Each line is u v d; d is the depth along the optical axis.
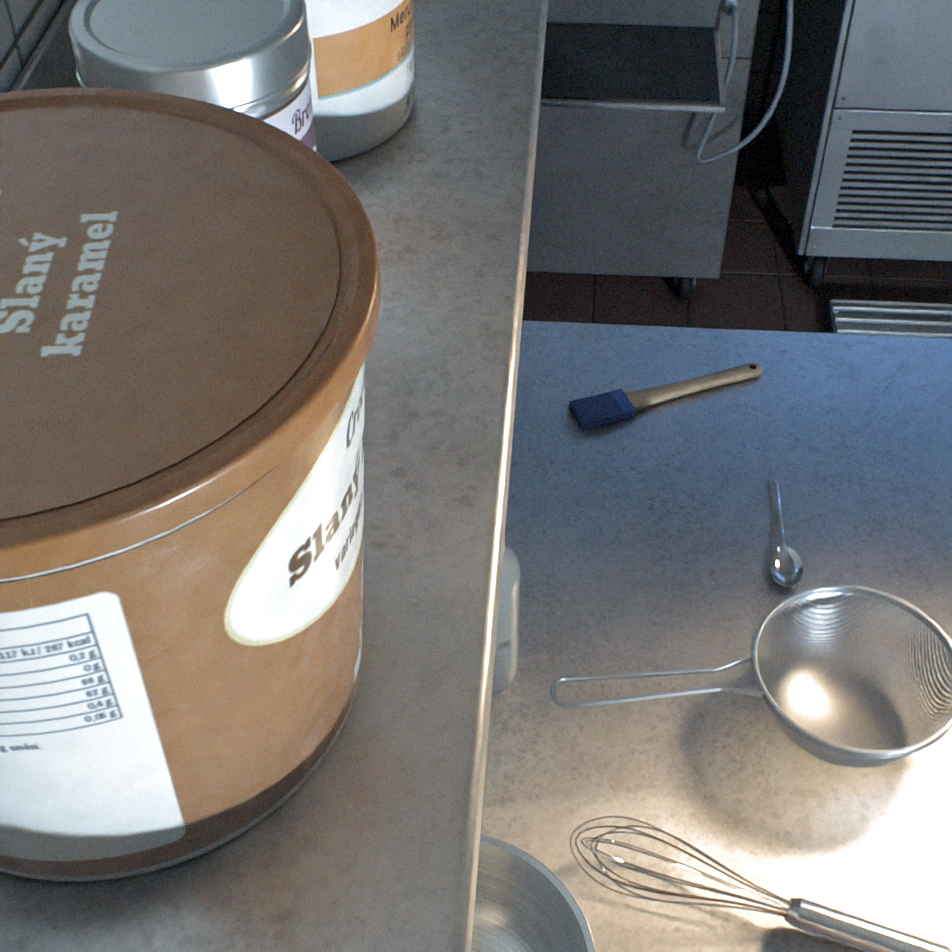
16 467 0.283
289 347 0.310
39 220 0.345
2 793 0.342
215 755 0.354
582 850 1.036
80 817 0.352
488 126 0.657
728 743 1.102
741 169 3.287
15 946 0.368
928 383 1.407
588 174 2.633
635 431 1.358
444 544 0.469
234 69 0.446
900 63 2.513
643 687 1.141
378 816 0.395
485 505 0.482
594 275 2.999
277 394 0.299
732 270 3.007
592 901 1.007
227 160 0.364
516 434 1.356
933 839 1.041
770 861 1.029
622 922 0.995
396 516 0.478
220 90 0.449
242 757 0.363
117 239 0.339
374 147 0.645
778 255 3.045
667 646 1.171
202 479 0.279
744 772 1.083
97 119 0.379
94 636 0.299
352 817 0.395
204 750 0.350
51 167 0.362
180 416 0.294
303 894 0.378
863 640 1.145
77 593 0.287
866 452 1.336
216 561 0.303
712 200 2.654
